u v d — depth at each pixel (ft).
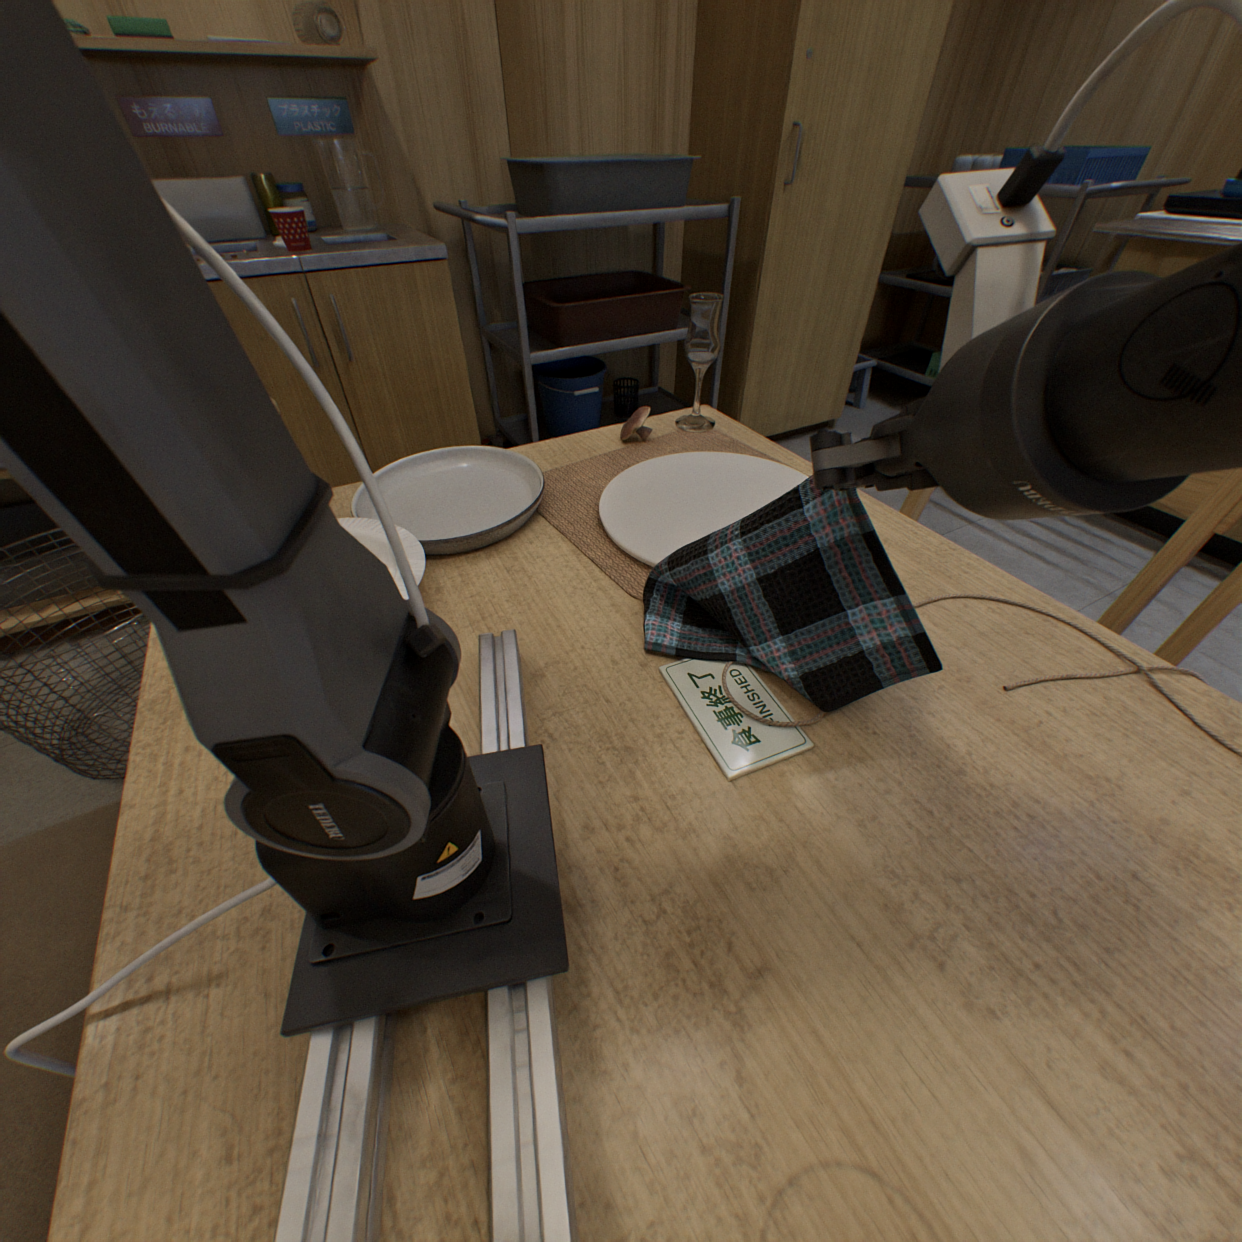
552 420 6.682
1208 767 1.217
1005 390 0.565
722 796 1.176
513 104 5.531
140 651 4.856
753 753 1.238
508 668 1.329
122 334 0.340
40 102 0.307
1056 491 0.571
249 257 4.028
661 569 1.558
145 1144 0.778
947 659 1.473
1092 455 0.538
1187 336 0.428
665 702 1.372
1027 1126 0.782
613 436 2.585
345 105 4.921
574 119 5.842
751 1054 0.846
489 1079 0.750
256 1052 0.855
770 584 1.307
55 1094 1.513
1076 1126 0.781
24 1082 1.533
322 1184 0.688
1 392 0.334
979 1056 0.842
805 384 7.459
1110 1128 0.779
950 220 0.681
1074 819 1.128
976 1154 0.761
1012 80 7.513
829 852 1.082
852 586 1.222
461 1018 0.885
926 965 0.934
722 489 2.089
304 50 4.241
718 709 1.333
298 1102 0.736
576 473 2.287
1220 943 0.954
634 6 5.530
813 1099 0.806
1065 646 1.505
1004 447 0.581
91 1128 0.791
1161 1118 0.787
